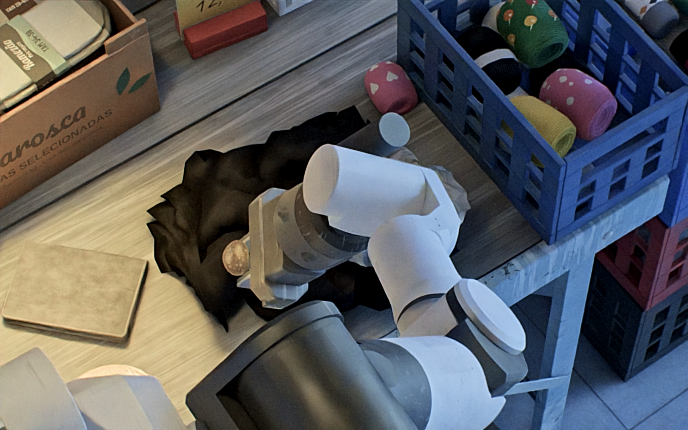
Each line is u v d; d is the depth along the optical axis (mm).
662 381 2696
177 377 1972
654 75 2026
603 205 2058
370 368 1255
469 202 2087
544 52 2102
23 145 2029
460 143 2125
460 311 1482
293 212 1776
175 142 2136
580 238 2067
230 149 2130
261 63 2195
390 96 2122
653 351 2690
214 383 1251
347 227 1735
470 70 1993
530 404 2680
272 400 1234
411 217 1656
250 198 2039
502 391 1464
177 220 2048
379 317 2008
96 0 2078
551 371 2426
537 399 2525
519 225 2069
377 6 2240
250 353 1238
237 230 2041
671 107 1973
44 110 2009
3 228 2077
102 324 1991
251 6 2199
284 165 2054
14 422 1101
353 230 1742
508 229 2067
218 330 2002
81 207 2090
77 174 2114
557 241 2056
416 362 1332
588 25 2101
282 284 1859
